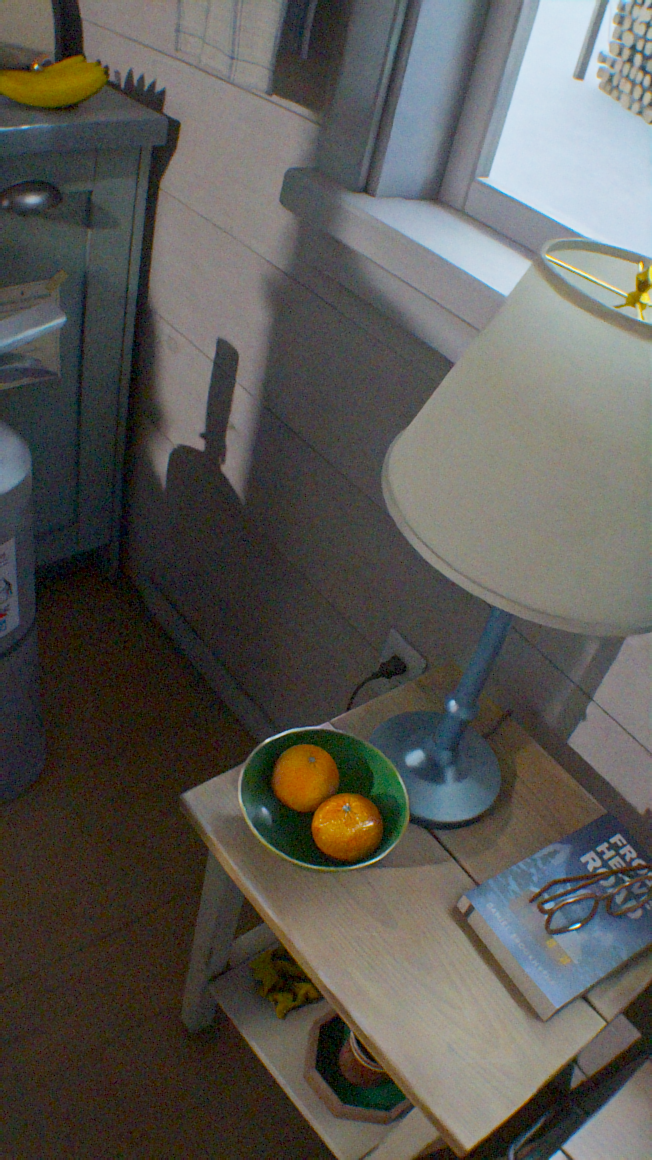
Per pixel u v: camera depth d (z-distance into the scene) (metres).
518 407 0.549
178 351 1.374
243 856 0.780
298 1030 1.009
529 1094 0.665
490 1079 0.669
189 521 1.517
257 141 1.075
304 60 0.961
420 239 0.880
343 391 1.105
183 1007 1.143
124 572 1.800
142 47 1.196
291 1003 1.008
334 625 1.281
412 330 0.957
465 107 0.934
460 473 0.583
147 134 1.161
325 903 0.762
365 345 1.048
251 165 1.099
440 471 0.596
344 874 0.788
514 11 0.839
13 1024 1.115
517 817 0.873
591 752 0.973
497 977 0.740
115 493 1.627
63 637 1.646
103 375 1.437
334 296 1.062
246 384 1.261
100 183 1.203
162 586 1.681
